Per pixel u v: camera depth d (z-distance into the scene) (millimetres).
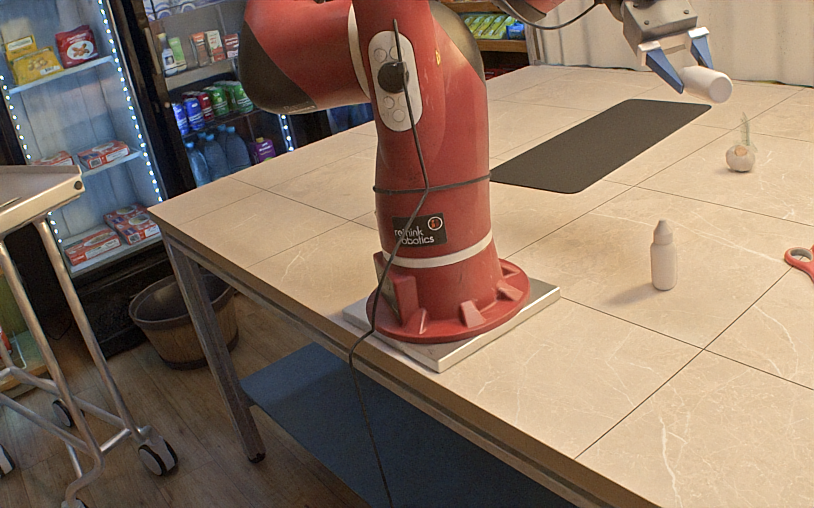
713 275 855
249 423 1837
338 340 981
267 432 2002
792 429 584
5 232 1299
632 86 1764
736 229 953
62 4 2607
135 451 2018
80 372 2527
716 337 738
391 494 1356
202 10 2969
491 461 1388
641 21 714
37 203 1348
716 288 827
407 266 822
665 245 824
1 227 1286
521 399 716
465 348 800
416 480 1380
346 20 799
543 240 1042
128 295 2568
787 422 594
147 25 2361
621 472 592
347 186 1443
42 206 1358
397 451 1472
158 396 2281
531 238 1056
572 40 2079
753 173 1119
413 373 811
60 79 2677
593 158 1312
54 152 2738
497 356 795
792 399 619
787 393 629
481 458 1402
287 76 833
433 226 789
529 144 1470
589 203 1133
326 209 1342
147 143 2516
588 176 1233
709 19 1679
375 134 1776
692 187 1114
